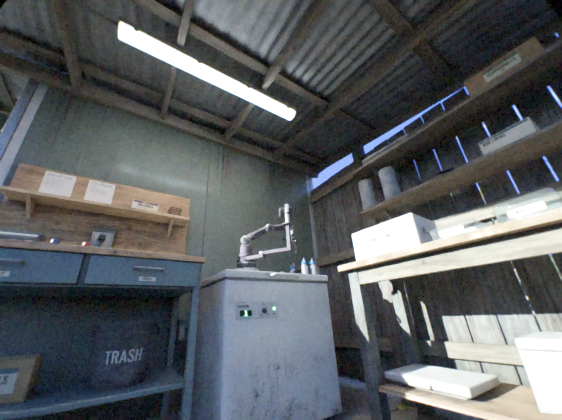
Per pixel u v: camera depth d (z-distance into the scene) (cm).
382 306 181.6
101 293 119.6
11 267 85.3
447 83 171.6
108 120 180.7
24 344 118.4
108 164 169.8
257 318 126.7
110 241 146.3
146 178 181.4
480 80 125.3
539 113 124.8
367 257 139.1
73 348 127.5
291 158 279.5
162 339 151.0
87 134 168.8
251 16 136.3
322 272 243.7
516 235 84.1
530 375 82.0
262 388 115.4
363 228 209.5
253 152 248.0
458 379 103.3
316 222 265.3
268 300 134.1
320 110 206.2
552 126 99.0
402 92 186.9
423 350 148.9
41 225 135.7
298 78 175.4
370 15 134.7
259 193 238.8
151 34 132.4
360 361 189.2
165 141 201.3
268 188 247.9
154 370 132.8
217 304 129.6
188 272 118.7
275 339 128.1
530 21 133.5
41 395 94.9
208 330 134.9
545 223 75.5
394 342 163.7
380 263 126.8
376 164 179.2
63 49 143.7
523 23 135.6
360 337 129.7
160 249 166.6
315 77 175.4
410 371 120.3
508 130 112.3
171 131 207.9
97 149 169.2
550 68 110.8
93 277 97.1
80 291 108.6
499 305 125.5
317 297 154.3
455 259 98.6
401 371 121.2
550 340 79.5
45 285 89.6
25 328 120.5
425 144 159.5
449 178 133.8
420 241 117.0
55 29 145.0
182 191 194.1
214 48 154.0
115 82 176.4
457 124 143.2
